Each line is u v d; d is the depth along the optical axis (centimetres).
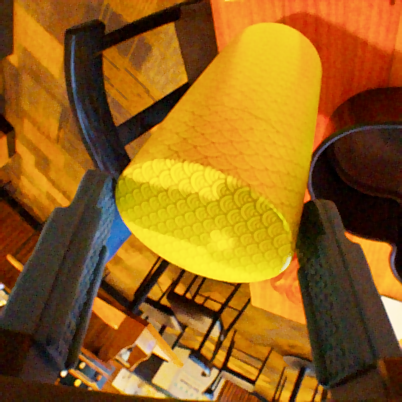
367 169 29.6
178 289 310.3
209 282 256.5
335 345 8.6
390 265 27.3
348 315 8.3
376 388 6.8
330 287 9.3
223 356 429.3
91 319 434.4
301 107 13.7
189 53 63.1
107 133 57.3
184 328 249.2
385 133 26.1
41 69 173.5
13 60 183.0
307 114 14.0
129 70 138.4
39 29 149.4
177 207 10.8
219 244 11.6
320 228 11.3
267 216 9.6
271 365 345.4
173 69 125.6
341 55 23.7
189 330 413.7
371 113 21.2
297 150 11.9
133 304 209.1
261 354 331.7
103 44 44.6
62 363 7.7
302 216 13.1
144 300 237.0
